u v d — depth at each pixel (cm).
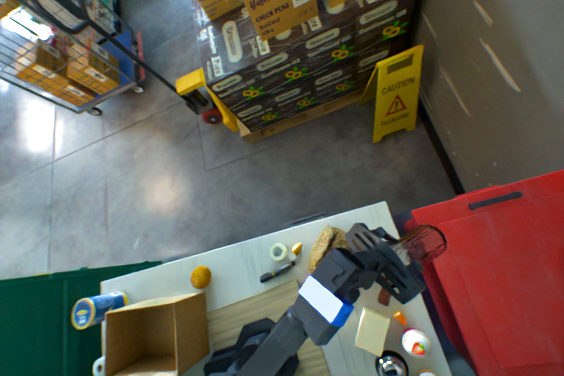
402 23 114.9
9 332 93.5
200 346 74.8
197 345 73.7
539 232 60.8
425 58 126.3
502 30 75.7
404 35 122.4
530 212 62.1
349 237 45.0
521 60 72.6
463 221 66.2
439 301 79.6
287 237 78.3
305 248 75.8
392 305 65.5
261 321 73.5
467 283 63.0
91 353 116.8
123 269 145.5
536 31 65.5
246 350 65.9
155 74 151.8
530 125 76.8
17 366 92.7
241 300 77.7
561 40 60.2
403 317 62.5
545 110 70.3
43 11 94.4
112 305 85.9
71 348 108.4
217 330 78.0
